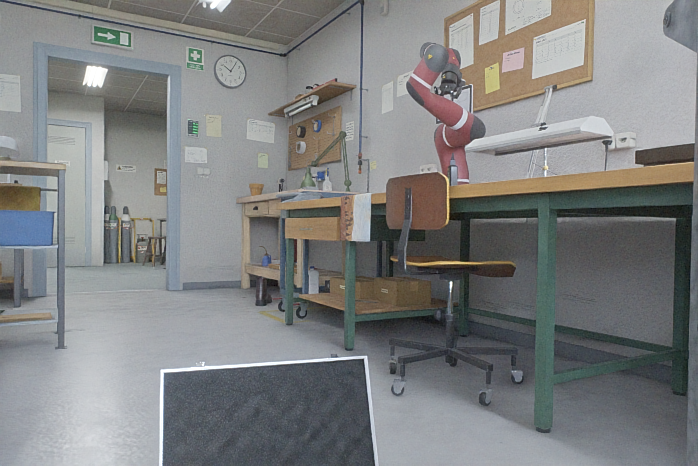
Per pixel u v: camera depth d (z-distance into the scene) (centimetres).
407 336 292.4
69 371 212.7
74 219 754.7
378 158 392.5
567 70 247.8
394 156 374.3
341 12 429.4
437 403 179.6
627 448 144.2
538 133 184.5
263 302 398.5
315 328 312.1
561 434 153.6
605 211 166.9
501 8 284.2
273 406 99.2
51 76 666.1
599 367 167.6
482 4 296.7
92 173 765.8
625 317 223.6
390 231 274.2
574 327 245.3
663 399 187.4
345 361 105.6
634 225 220.3
